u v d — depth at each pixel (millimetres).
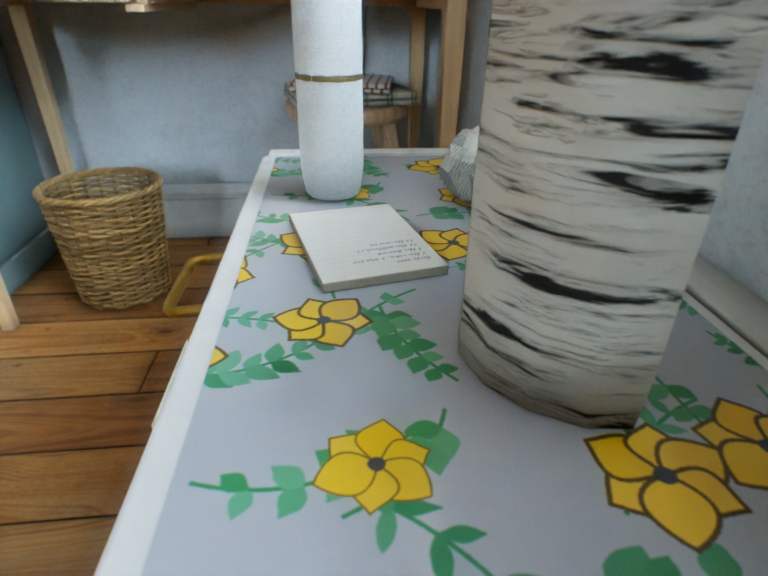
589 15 168
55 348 1042
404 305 330
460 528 192
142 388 941
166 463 217
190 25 1282
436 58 1383
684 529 193
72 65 1296
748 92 166
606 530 192
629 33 164
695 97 167
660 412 248
